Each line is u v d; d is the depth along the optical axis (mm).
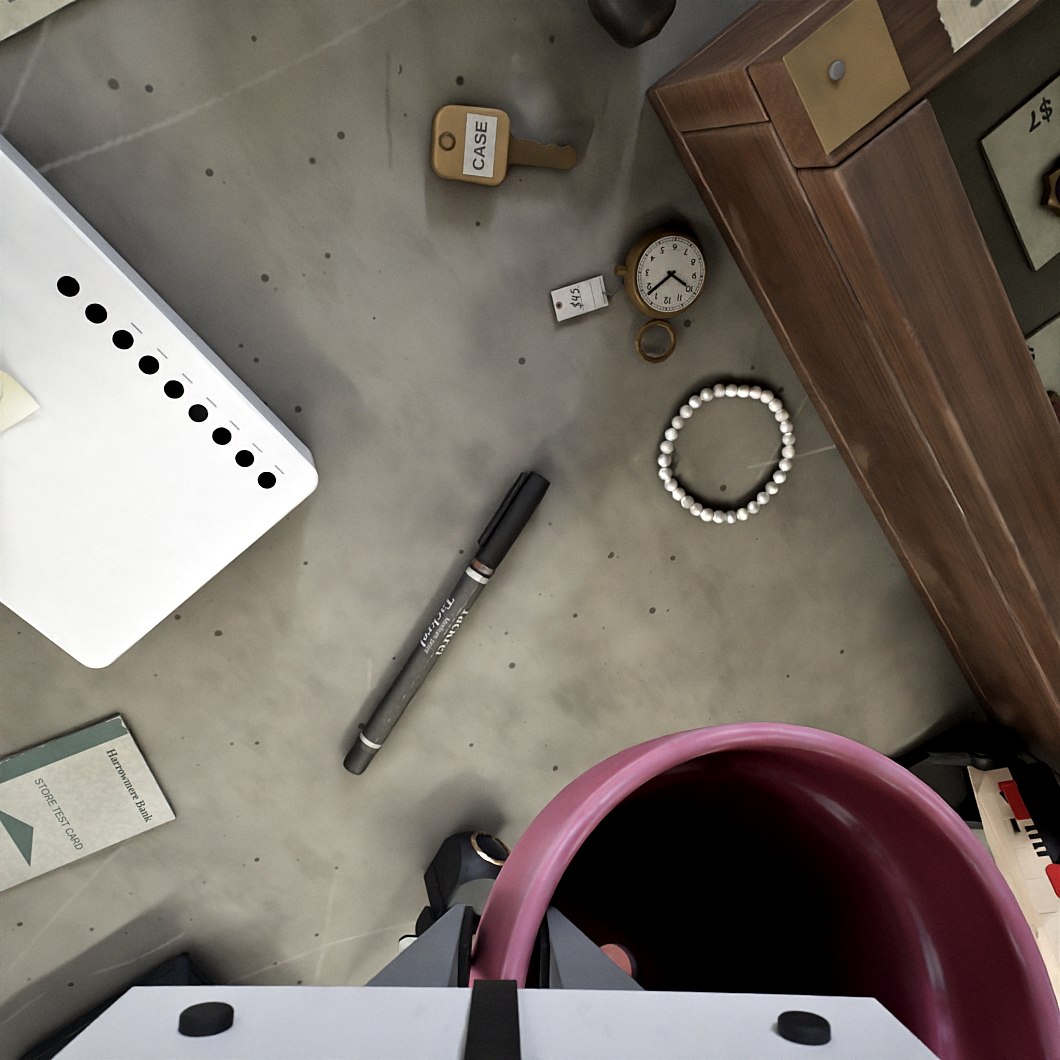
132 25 306
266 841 418
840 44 268
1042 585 358
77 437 315
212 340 343
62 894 399
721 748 234
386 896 446
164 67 312
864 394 368
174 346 314
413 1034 110
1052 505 347
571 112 352
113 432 317
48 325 301
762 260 365
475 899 420
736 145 321
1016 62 378
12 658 361
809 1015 115
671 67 357
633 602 431
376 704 411
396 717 404
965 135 383
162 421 320
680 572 433
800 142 286
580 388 389
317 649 395
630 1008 120
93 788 385
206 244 332
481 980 126
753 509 426
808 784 270
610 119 357
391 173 341
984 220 398
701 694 459
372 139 336
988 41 280
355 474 374
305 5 317
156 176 321
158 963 423
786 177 307
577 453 398
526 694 431
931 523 398
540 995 124
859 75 272
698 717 464
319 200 338
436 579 399
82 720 376
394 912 450
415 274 355
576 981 167
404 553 391
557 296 372
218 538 339
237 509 337
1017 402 327
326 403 362
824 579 457
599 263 374
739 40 321
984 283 307
